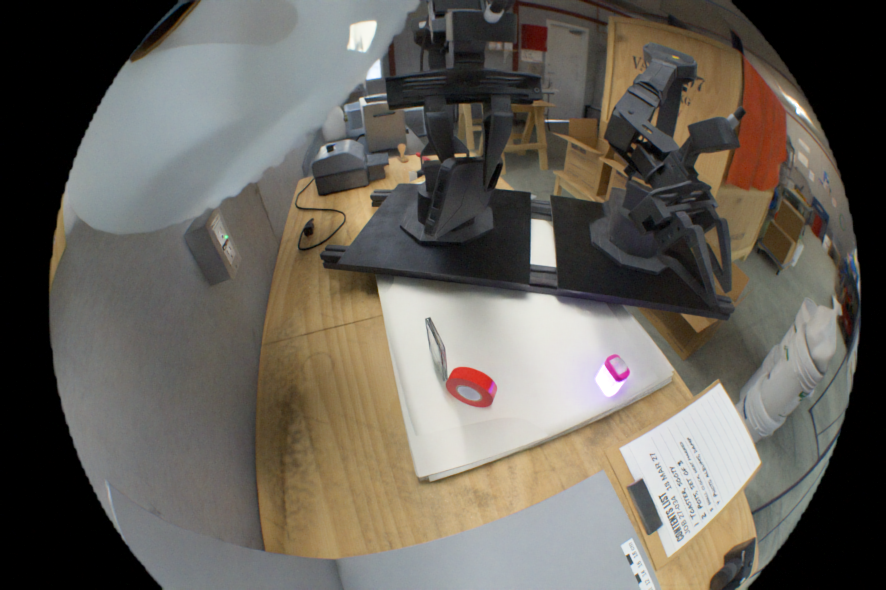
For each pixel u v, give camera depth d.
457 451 0.387
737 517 0.248
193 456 0.242
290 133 0.107
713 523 0.263
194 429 0.266
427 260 0.595
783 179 2.605
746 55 1.771
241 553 0.134
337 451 0.411
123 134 0.057
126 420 0.144
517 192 0.798
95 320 0.125
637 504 0.319
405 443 0.424
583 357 0.484
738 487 0.286
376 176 1.048
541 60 4.218
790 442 0.859
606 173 1.855
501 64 4.163
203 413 0.299
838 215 1.762
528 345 0.507
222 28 0.057
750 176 1.185
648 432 0.402
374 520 0.341
